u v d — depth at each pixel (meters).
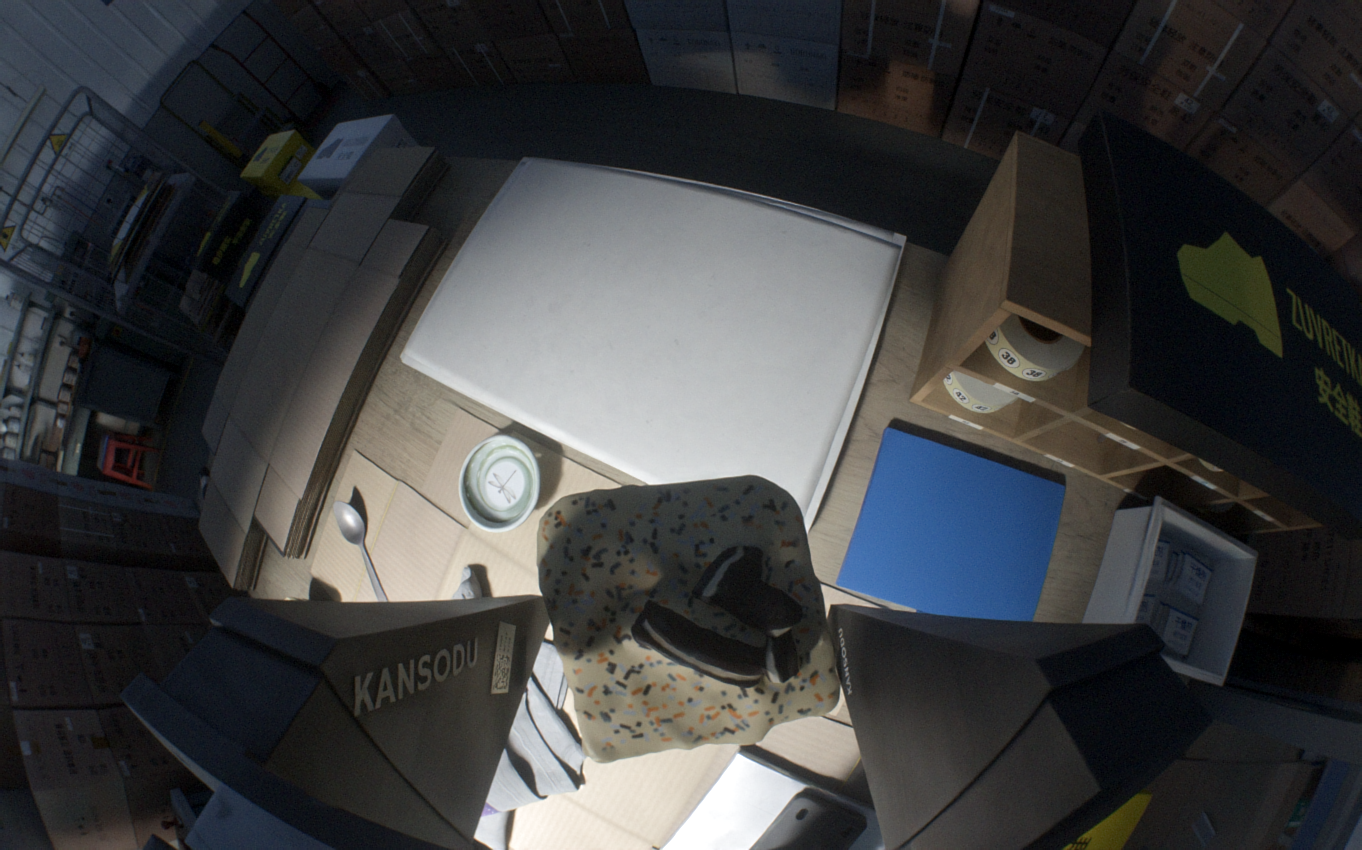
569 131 1.699
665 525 0.118
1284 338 0.117
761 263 0.420
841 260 0.406
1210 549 0.245
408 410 0.482
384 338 0.505
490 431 0.449
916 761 0.060
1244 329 0.127
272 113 2.127
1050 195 0.205
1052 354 0.247
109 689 0.457
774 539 0.115
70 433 1.199
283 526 0.431
